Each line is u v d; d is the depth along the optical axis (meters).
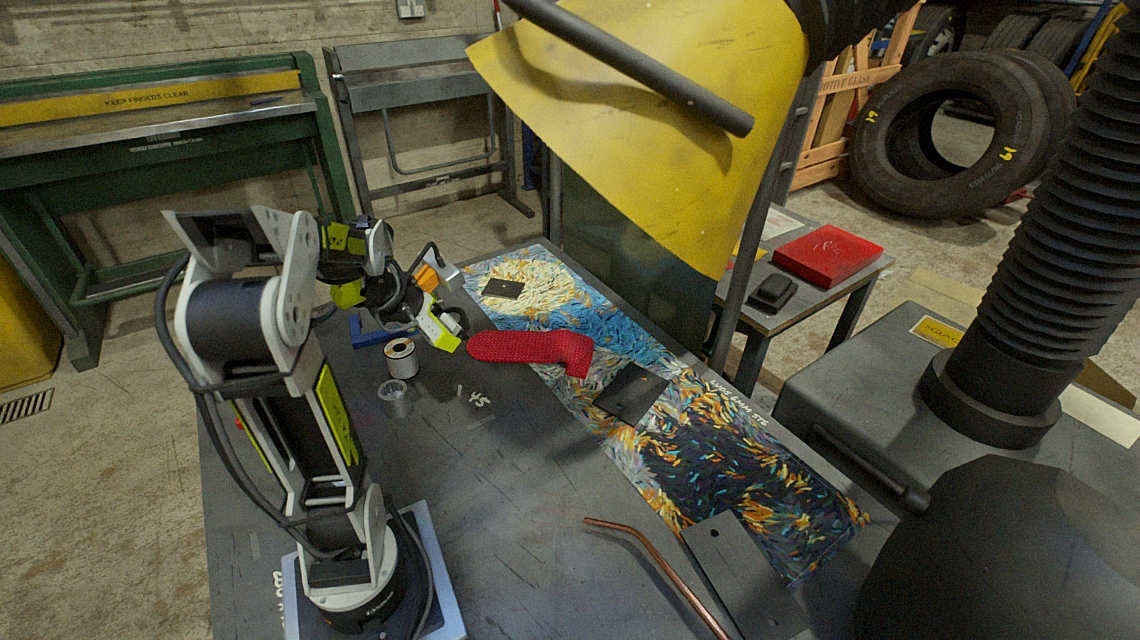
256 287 0.322
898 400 0.868
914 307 1.096
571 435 0.753
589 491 0.675
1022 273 0.681
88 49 2.017
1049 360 0.703
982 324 0.760
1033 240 0.661
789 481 0.689
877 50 5.175
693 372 0.865
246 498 0.656
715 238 0.354
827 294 1.065
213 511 0.640
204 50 2.233
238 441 0.732
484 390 0.826
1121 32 0.529
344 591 0.472
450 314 0.769
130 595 1.313
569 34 0.276
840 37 0.359
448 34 2.806
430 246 0.650
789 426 0.932
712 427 0.767
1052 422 0.753
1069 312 0.645
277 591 0.561
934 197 2.948
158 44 2.134
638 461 0.715
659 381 0.836
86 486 1.577
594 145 0.306
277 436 0.427
